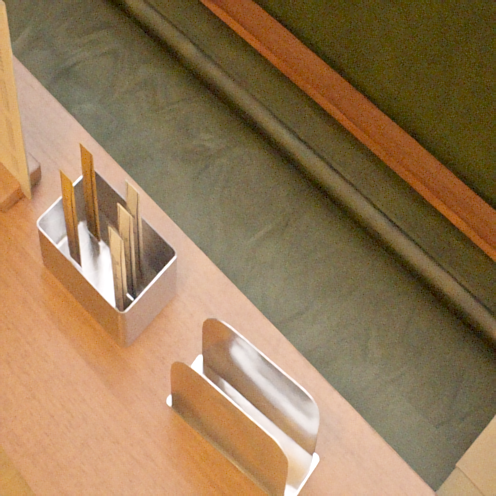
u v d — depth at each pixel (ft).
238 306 3.355
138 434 3.153
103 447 3.130
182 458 3.127
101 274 3.375
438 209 5.060
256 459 3.027
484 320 4.524
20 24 5.091
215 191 4.717
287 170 4.811
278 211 4.688
